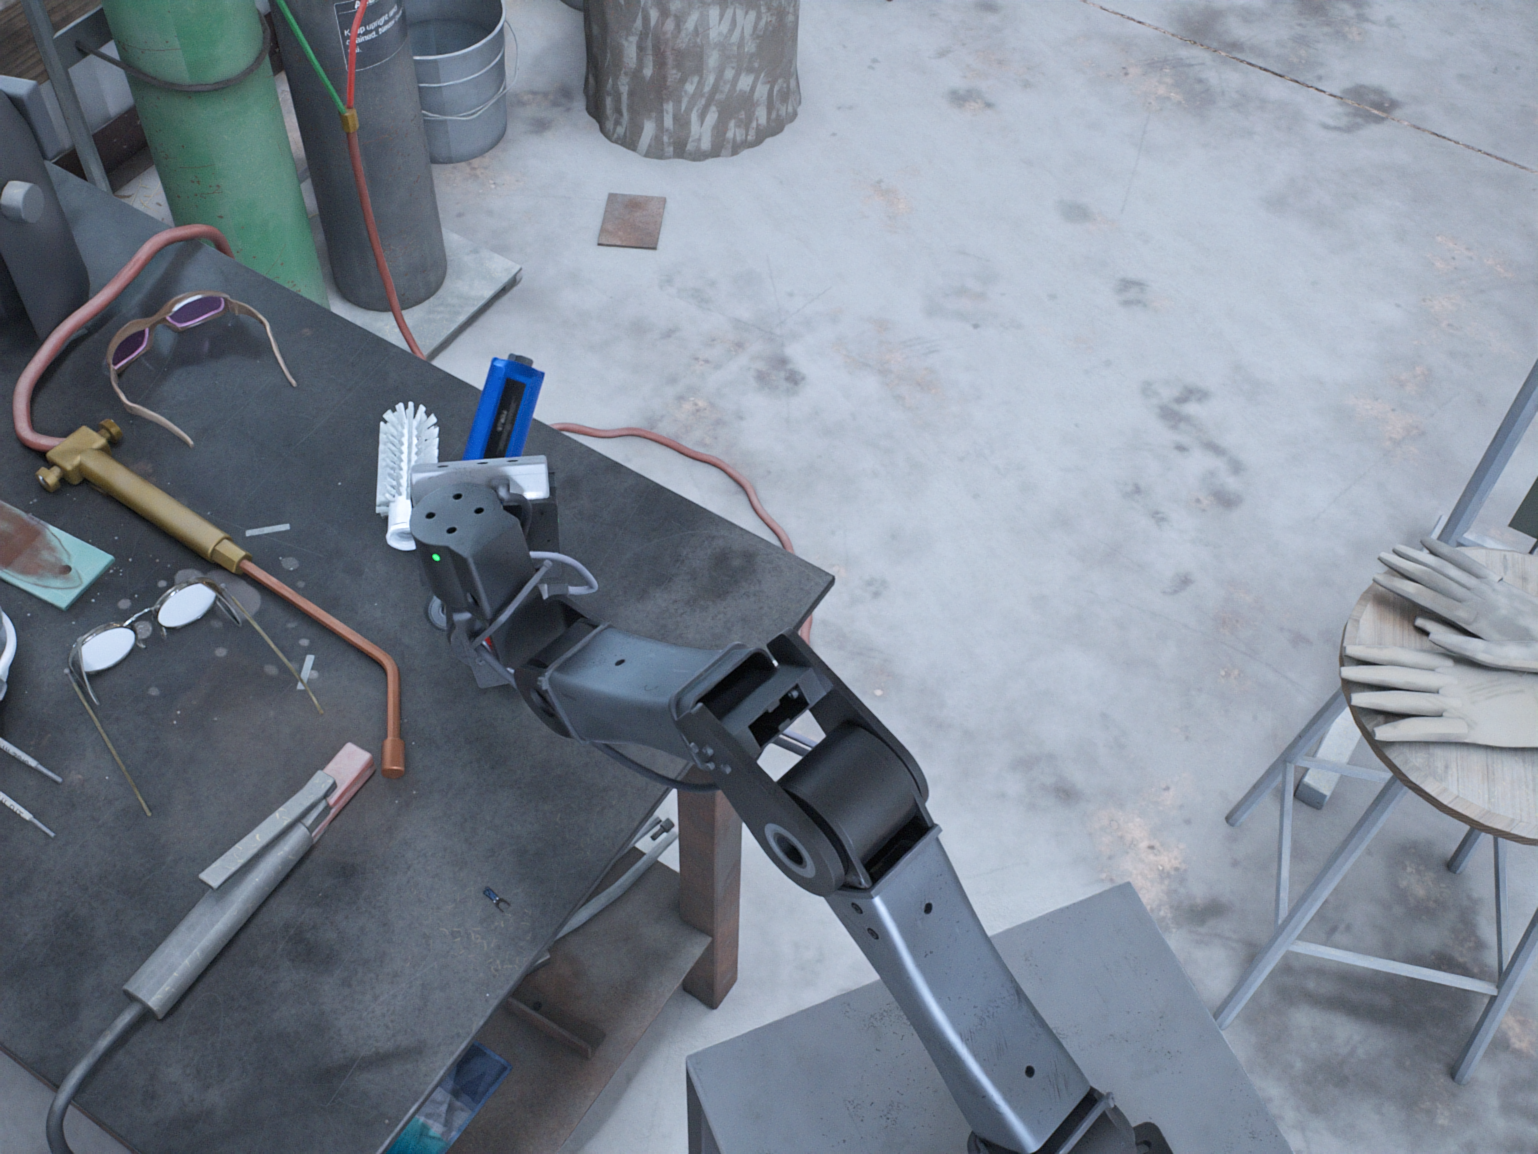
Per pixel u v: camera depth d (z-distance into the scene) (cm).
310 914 121.4
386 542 142.2
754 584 140.5
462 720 131.7
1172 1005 116.9
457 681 133.9
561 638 109.7
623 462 255.3
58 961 118.8
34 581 138.0
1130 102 311.6
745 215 290.0
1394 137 307.2
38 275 148.6
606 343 270.5
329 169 246.3
